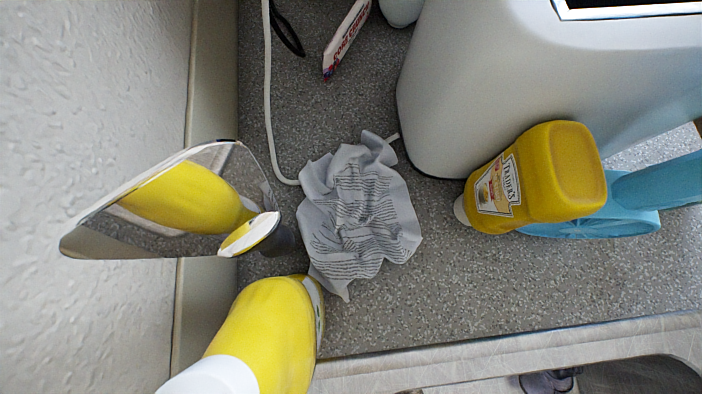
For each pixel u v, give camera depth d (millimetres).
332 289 278
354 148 274
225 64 309
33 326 100
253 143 324
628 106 181
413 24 382
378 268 270
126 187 71
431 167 284
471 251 297
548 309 283
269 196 137
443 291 284
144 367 151
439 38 200
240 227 145
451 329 274
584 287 290
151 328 159
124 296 142
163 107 193
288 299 144
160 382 162
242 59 356
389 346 268
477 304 282
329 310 275
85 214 70
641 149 338
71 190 119
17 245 97
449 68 191
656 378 312
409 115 283
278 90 345
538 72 150
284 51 362
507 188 209
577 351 270
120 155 149
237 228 143
